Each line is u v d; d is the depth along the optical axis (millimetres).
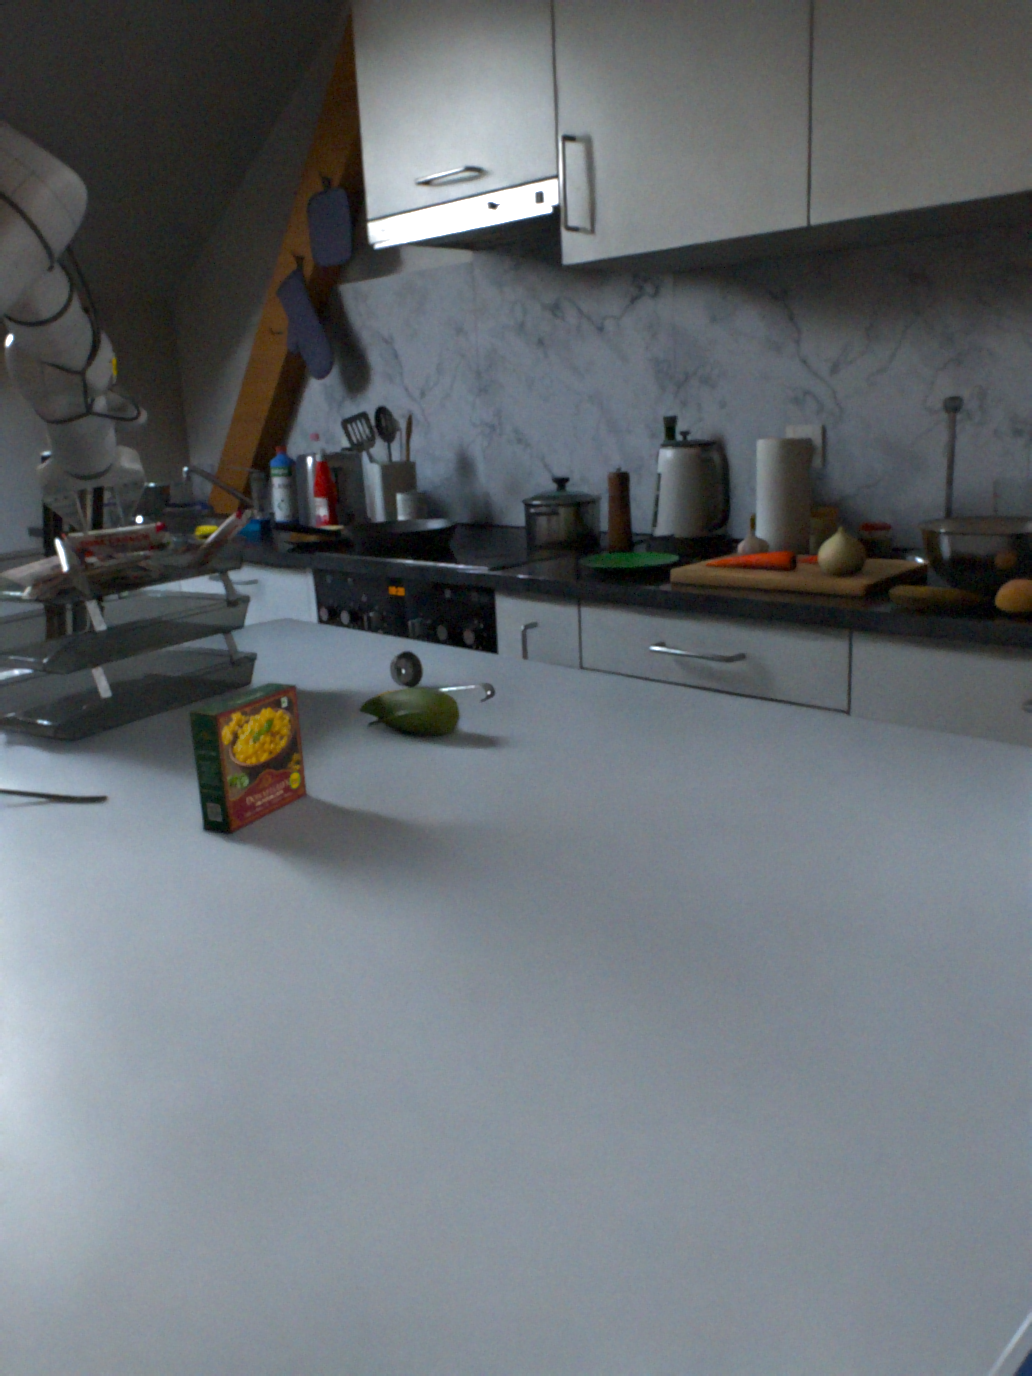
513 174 2264
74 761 1457
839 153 1787
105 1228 608
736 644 1820
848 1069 718
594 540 2499
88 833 1198
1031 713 1508
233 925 964
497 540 2630
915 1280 546
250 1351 524
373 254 3130
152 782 1356
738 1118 675
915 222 1853
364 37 2480
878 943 879
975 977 821
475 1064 743
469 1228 595
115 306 3773
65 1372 517
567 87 2128
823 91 1784
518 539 2630
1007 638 1490
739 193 1924
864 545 2126
